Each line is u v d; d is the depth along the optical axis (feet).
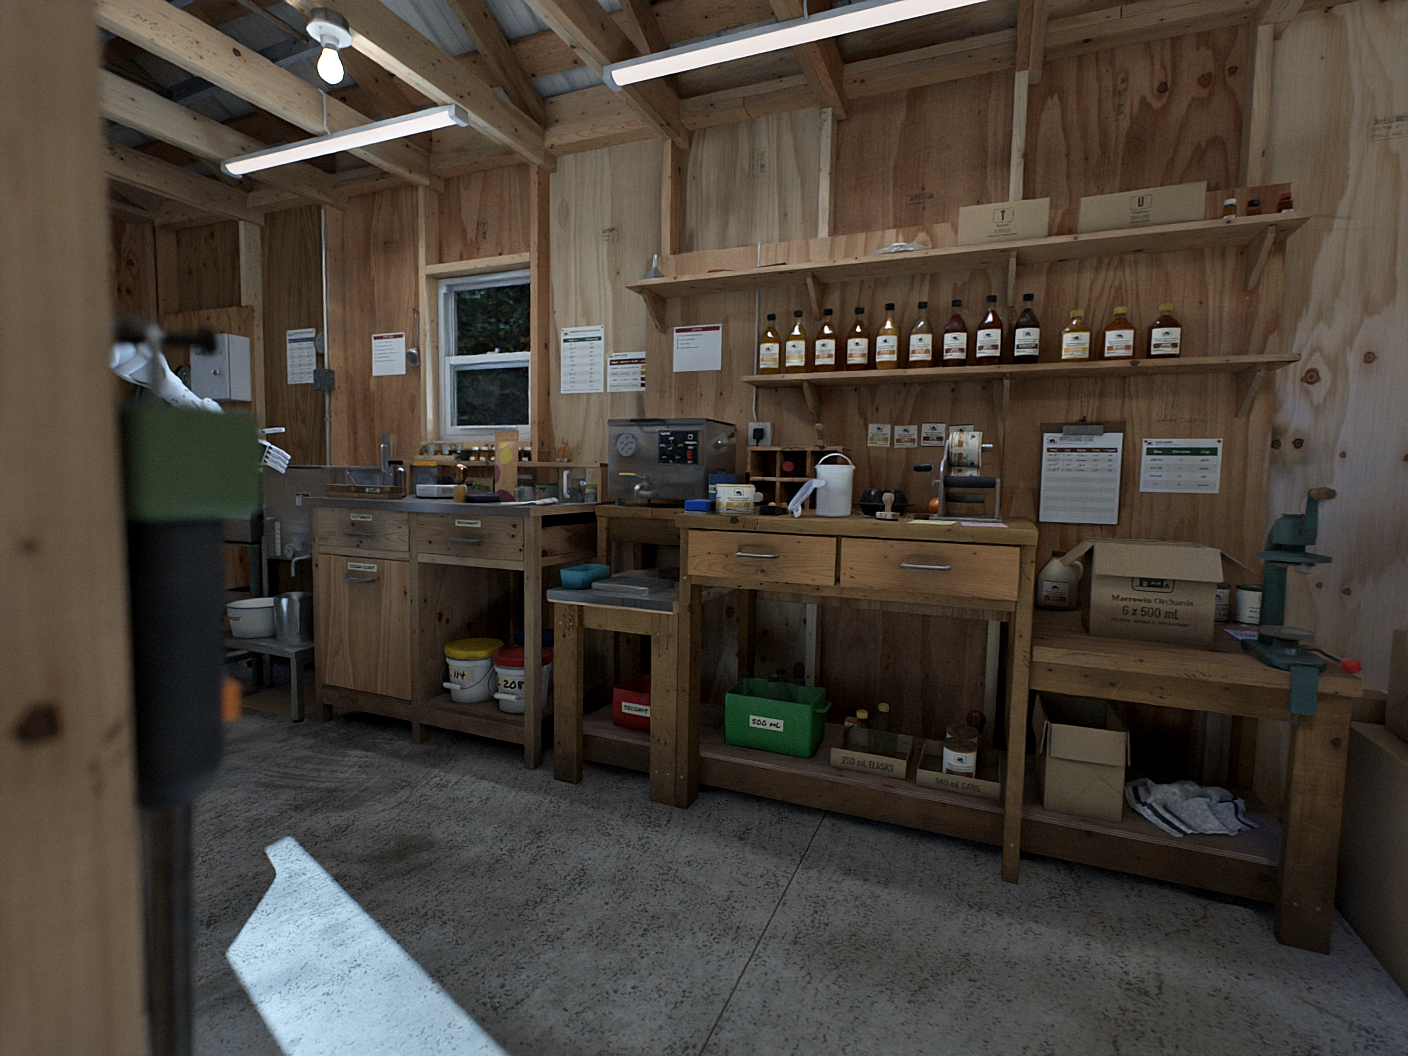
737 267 8.334
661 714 6.842
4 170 0.793
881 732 7.136
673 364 8.738
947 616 7.635
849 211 8.101
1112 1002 4.386
